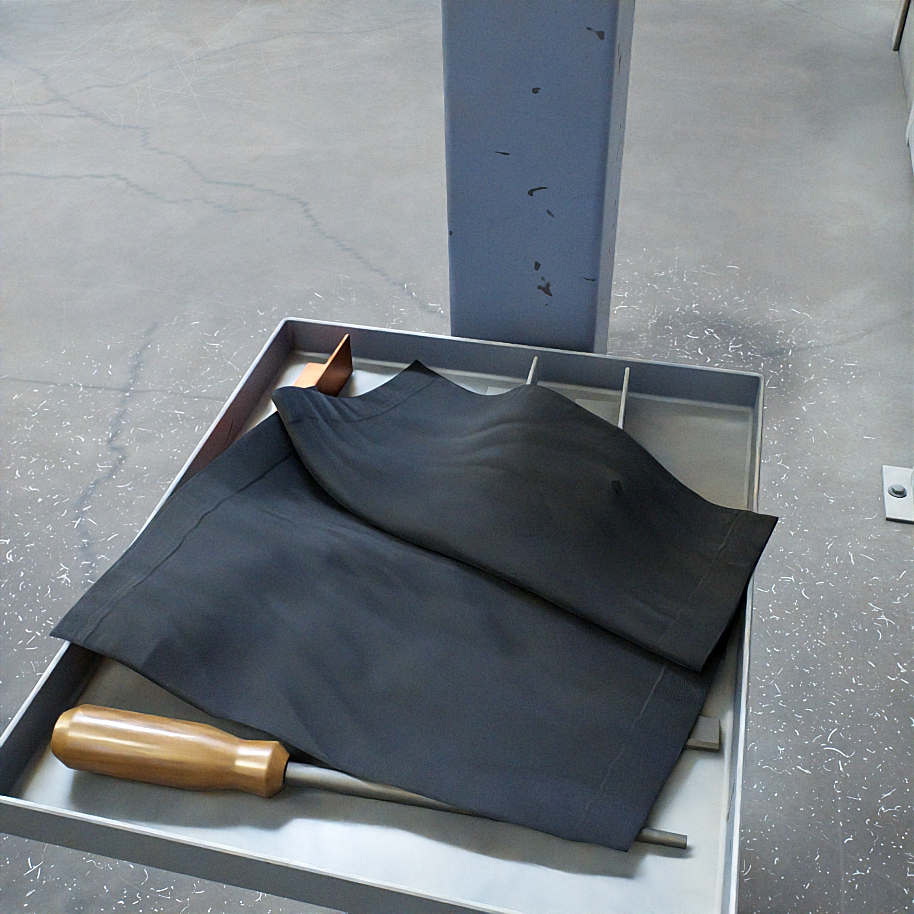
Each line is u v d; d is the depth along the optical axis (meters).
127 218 1.820
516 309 0.722
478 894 0.454
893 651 1.083
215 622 0.527
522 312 0.723
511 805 0.468
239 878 0.454
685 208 1.803
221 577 0.547
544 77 0.620
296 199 1.860
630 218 1.781
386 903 0.436
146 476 1.314
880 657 1.078
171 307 1.605
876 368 1.447
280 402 0.634
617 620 0.536
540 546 0.568
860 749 0.998
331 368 0.699
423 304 1.595
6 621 1.141
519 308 0.721
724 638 0.543
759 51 2.333
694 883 0.455
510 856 0.466
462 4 0.606
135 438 1.370
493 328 0.736
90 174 1.951
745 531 0.575
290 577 0.554
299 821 0.481
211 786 0.481
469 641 0.539
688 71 2.258
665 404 0.705
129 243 1.755
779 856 0.919
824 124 2.041
